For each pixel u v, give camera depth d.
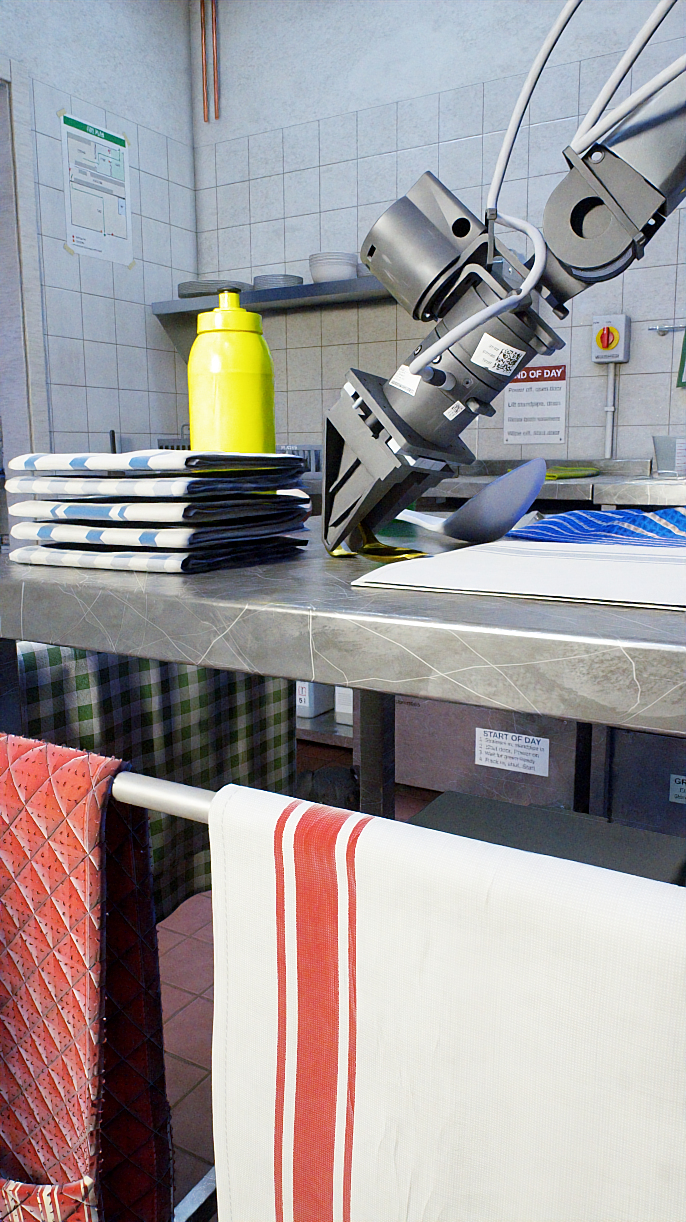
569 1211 0.372
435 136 2.875
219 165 3.306
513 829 1.026
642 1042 0.343
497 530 0.751
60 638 0.551
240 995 0.451
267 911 0.432
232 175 3.284
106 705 0.882
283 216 3.200
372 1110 0.418
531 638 0.396
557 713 0.395
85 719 0.860
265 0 3.112
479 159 2.814
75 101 2.862
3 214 2.722
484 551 0.636
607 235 0.538
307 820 0.417
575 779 2.287
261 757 1.127
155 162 3.187
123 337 3.121
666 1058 0.340
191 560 0.585
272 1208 0.460
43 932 0.513
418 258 0.575
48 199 2.802
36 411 2.809
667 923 0.332
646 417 2.673
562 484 2.178
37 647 0.811
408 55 2.881
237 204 3.291
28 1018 0.540
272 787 1.154
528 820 1.051
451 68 2.817
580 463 2.774
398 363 3.056
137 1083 0.544
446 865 0.379
